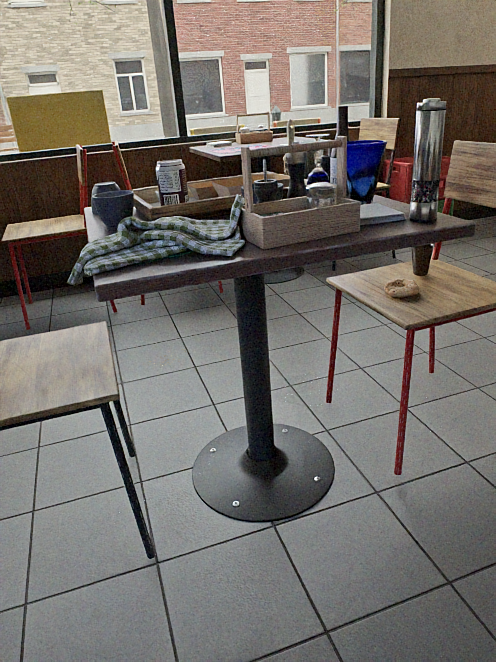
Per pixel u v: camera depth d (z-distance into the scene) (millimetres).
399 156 3463
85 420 1724
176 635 999
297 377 1891
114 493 1387
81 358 1130
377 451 1473
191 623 1021
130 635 1005
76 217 2644
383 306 1282
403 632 972
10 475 1484
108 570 1154
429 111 851
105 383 1020
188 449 1543
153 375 1981
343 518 1250
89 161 2829
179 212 1046
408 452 1459
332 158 1192
